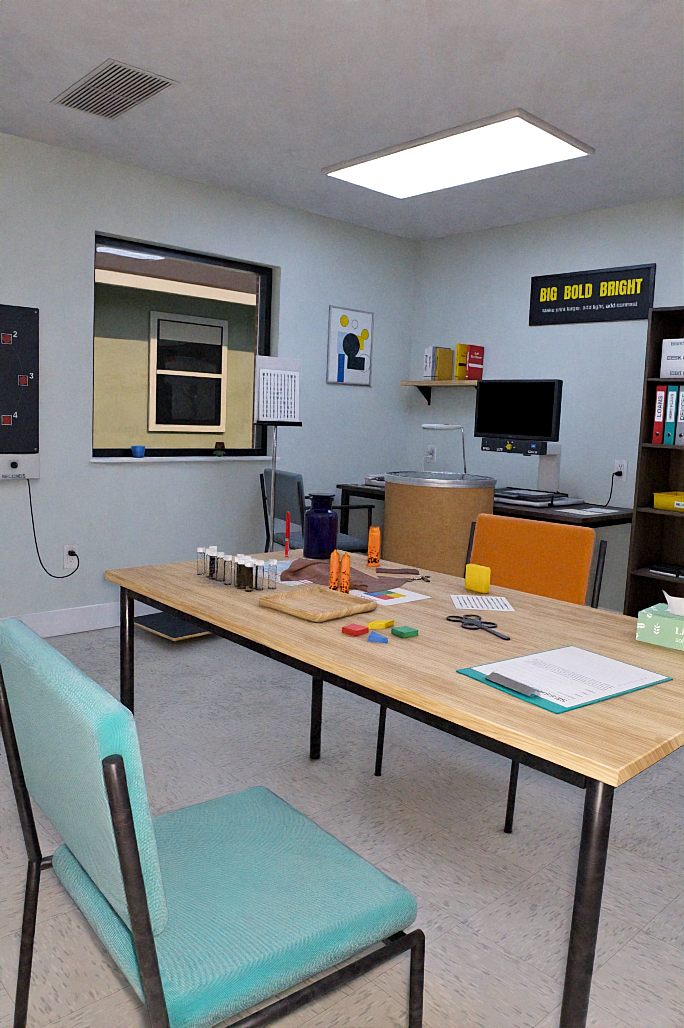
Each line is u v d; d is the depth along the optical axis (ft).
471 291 16.516
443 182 12.816
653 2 7.036
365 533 17.604
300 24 7.852
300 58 8.643
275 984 3.225
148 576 6.623
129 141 11.585
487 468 16.462
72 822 3.211
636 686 4.239
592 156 11.396
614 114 9.773
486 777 8.316
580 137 10.658
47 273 12.021
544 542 8.361
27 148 11.553
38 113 10.493
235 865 3.954
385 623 5.285
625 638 5.259
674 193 12.937
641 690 4.210
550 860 6.720
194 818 4.405
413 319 17.801
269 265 15.015
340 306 16.282
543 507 13.545
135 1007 4.801
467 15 7.517
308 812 7.427
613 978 5.225
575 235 14.589
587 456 14.680
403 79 9.091
